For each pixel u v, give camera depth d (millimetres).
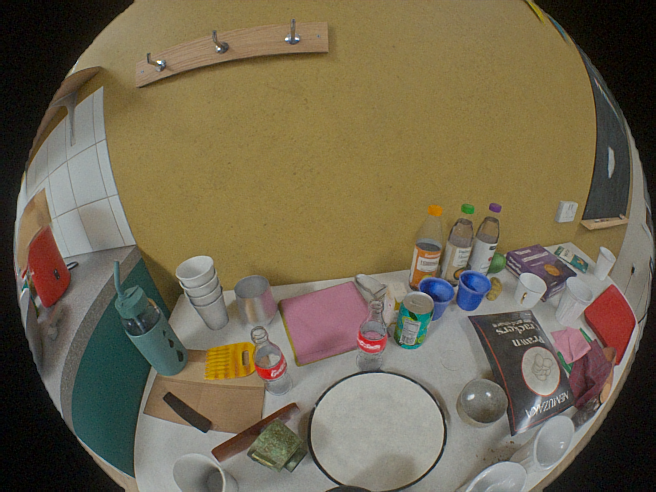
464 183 608
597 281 570
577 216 774
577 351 360
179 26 294
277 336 514
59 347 220
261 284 546
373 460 286
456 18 359
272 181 531
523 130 539
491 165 589
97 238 498
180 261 594
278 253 633
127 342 437
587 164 631
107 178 429
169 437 289
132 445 293
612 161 628
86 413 196
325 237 630
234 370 425
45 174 325
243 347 475
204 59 347
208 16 301
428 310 422
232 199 536
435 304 481
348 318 539
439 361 441
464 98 481
